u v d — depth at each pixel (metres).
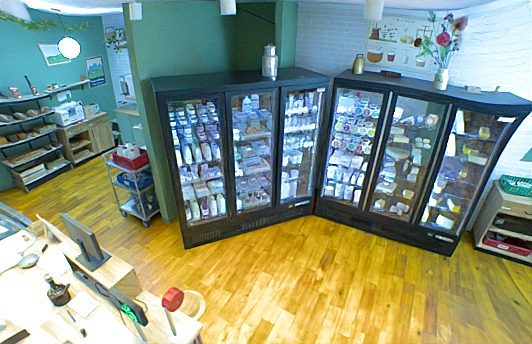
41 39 4.564
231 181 3.221
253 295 2.947
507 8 2.668
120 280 1.701
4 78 4.307
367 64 3.508
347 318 2.709
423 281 3.062
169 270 3.223
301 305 2.846
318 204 3.958
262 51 4.116
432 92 2.631
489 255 3.353
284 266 3.288
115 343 1.448
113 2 2.340
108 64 5.876
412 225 3.429
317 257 3.414
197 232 3.405
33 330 1.620
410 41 3.127
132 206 3.875
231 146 2.996
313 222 3.986
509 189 2.999
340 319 2.702
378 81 2.906
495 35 2.747
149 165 3.528
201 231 3.423
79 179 4.967
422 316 2.664
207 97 2.638
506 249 3.247
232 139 2.960
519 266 3.222
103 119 5.593
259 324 2.663
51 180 4.927
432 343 2.406
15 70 4.386
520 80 2.817
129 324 1.682
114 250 3.473
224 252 3.474
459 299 2.806
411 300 2.850
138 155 3.556
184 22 3.218
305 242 3.636
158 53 3.018
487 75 2.893
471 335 2.480
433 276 3.114
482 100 2.485
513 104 2.339
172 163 2.822
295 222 3.982
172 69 3.268
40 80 4.681
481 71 2.901
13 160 4.373
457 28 2.543
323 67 3.803
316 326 2.642
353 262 3.347
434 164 2.991
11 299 1.806
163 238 3.683
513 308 2.756
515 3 2.649
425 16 2.915
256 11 3.872
